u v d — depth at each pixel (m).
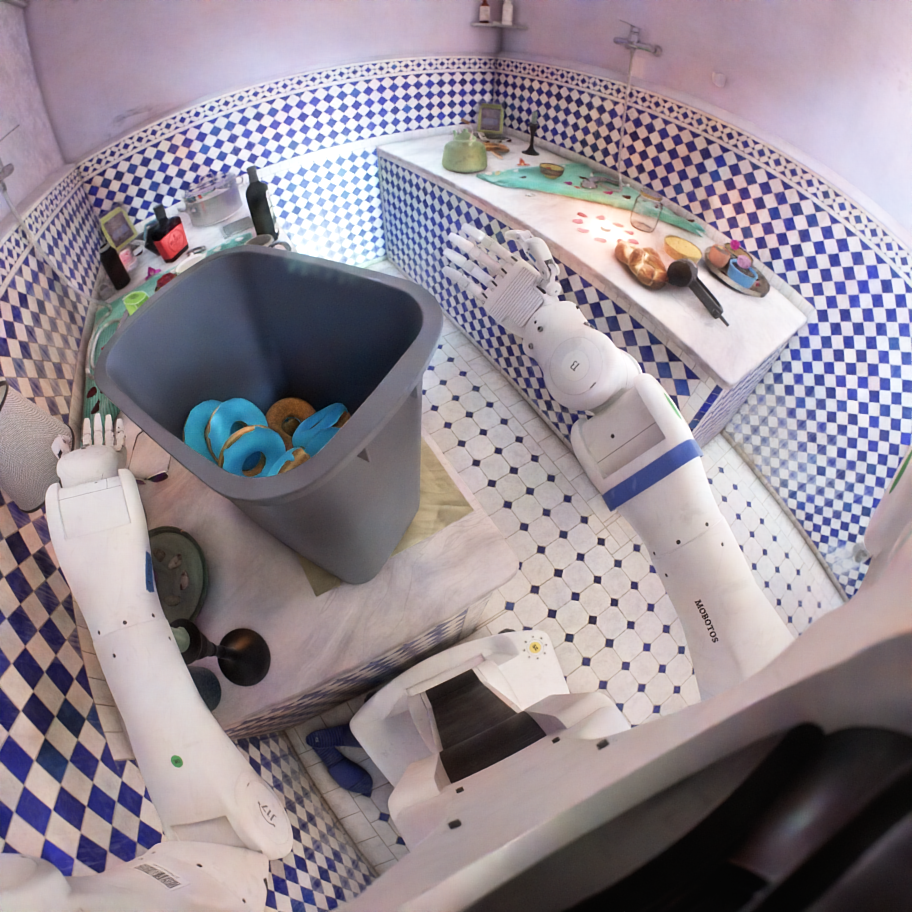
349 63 1.284
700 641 0.278
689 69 0.863
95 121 0.835
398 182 1.788
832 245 0.808
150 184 1.250
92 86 0.689
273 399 0.666
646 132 1.213
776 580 1.318
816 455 1.229
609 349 0.333
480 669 0.754
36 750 0.225
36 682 0.304
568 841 0.081
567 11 1.036
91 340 0.914
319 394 0.623
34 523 0.469
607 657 1.226
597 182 1.350
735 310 1.006
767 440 1.463
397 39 1.274
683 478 0.299
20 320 0.548
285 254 0.424
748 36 0.550
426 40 1.332
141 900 0.060
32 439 0.360
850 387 0.974
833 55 0.334
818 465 1.232
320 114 1.457
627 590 1.351
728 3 0.488
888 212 0.546
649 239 1.201
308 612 0.578
